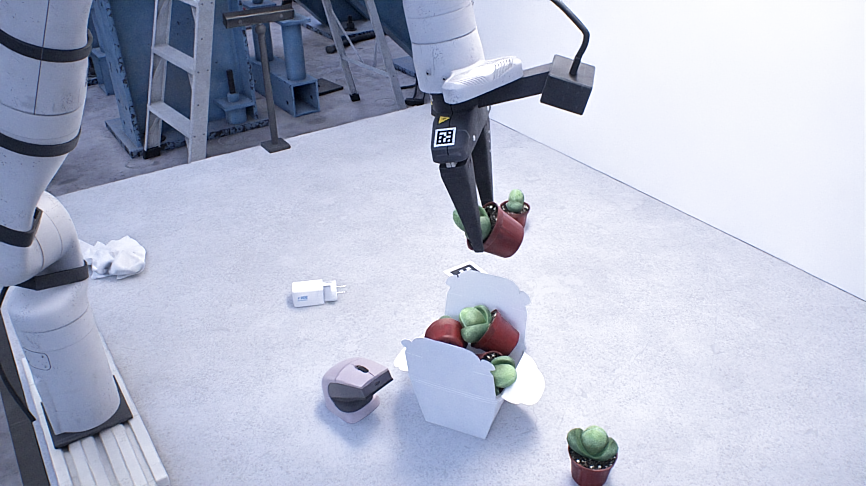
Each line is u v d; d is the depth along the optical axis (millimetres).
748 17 1314
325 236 1497
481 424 993
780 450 991
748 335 1210
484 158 852
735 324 1236
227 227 1531
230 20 1670
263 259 1421
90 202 1632
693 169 1523
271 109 1830
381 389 1101
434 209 1596
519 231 862
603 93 1671
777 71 1299
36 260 822
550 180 1719
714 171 1480
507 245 855
